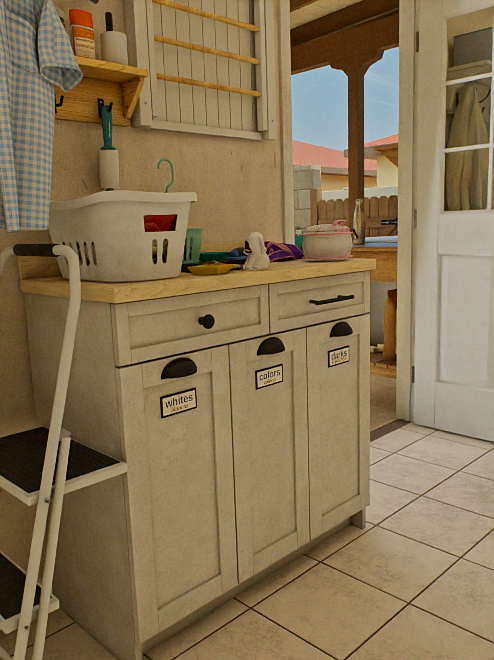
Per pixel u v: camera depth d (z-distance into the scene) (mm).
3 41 1083
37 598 1193
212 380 1439
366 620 1551
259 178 2088
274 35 2072
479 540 1921
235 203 2019
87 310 1306
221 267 1434
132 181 1728
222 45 1904
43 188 1180
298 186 6438
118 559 1367
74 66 1169
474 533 1961
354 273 1805
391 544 1912
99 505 1395
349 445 1888
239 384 1504
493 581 1699
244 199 2047
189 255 1729
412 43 2760
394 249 3151
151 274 1333
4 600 1188
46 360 1482
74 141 1590
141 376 1291
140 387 1292
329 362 1768
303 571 1780
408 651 1435
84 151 1613
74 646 1492
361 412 1903
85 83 1577
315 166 6319
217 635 1514
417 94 2791
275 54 2085
